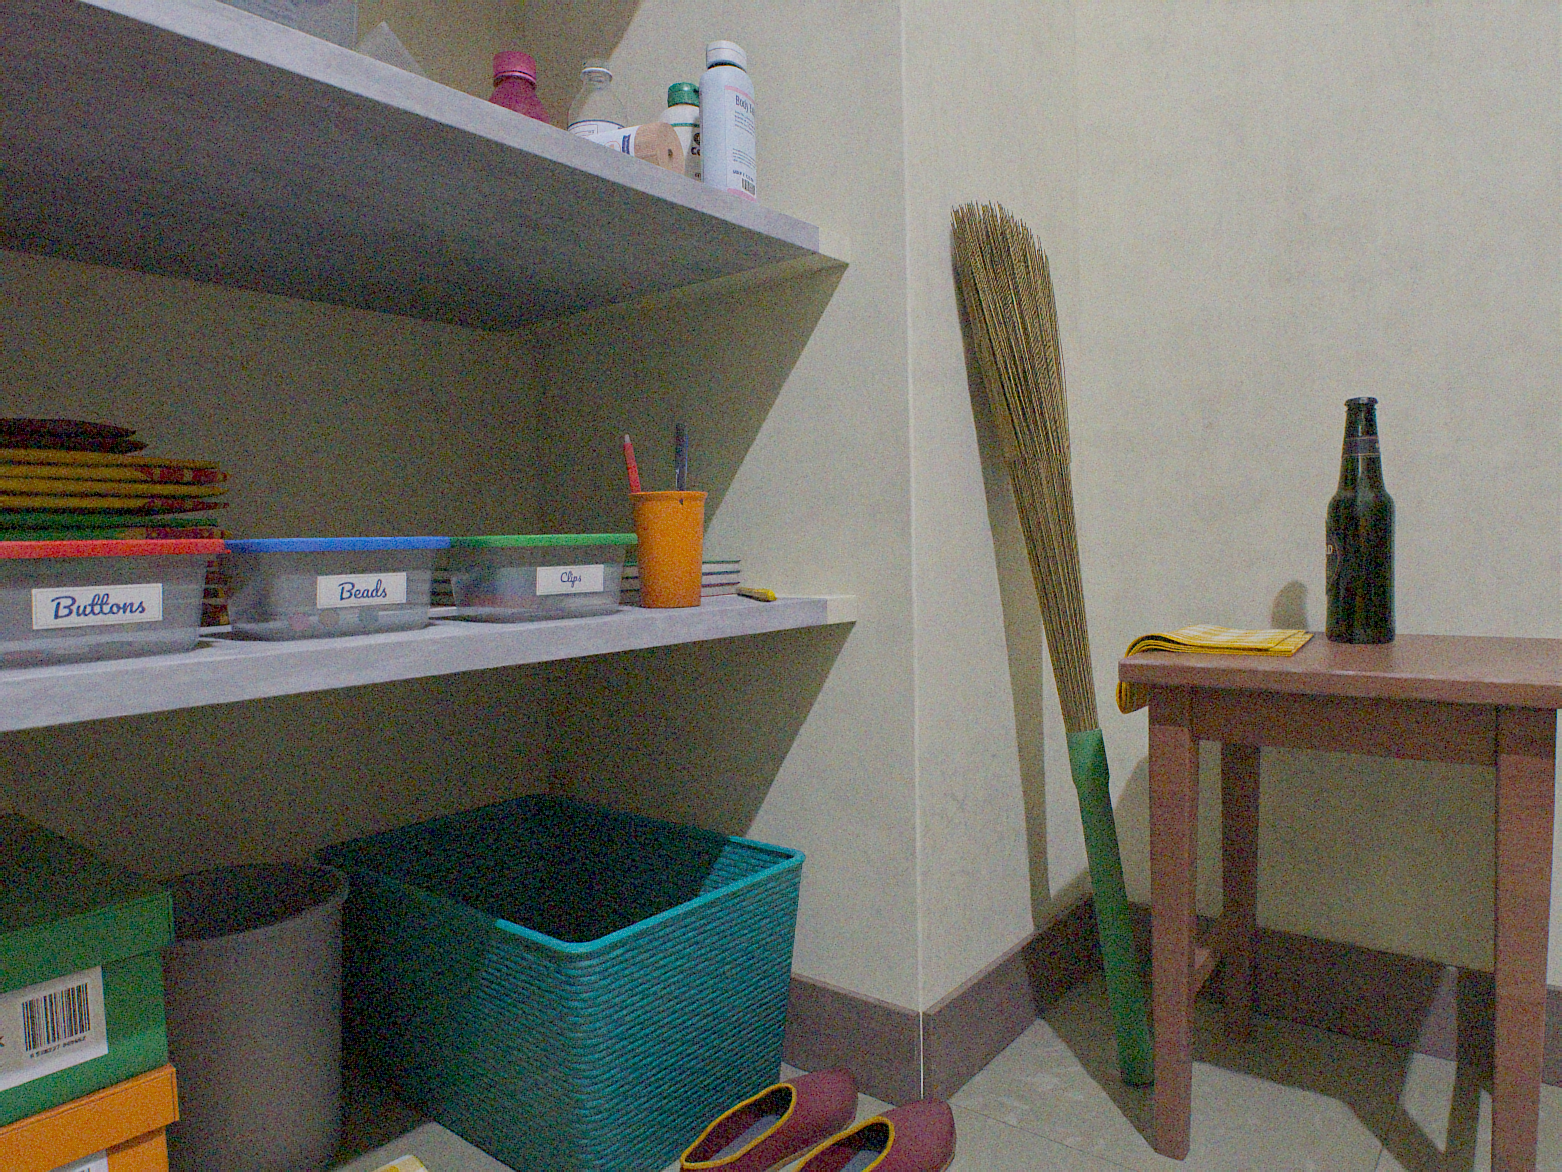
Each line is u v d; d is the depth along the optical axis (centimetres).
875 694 98.2
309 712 106.7
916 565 95.0
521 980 83.3
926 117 95.5
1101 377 123.6
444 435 119.0
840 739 101.2
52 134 62.1
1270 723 82.0
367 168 69.7
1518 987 72.0
